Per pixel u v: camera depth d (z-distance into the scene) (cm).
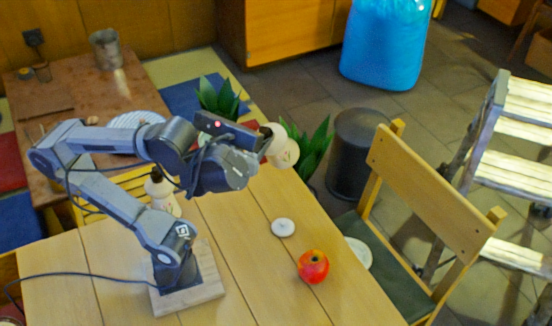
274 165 100.8
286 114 250.4
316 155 171.6
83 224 143.9
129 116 192.7
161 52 284.4
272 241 109.7
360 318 96.9
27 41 242.2
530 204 210.4
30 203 198.1
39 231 188.5
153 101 202.8
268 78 272.8
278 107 254.4
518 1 293.3
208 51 290.6
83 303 97.8
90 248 107.3
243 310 97.5
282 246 108.8
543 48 274.7
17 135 186.0
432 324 169.7
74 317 95.7
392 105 257.9
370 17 240.5
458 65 287.0
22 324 121.1
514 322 170.9
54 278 101.7
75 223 183.8
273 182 122.7
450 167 207.7
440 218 115.2
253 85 267.8
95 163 169.5
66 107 196.8
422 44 250.3
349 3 268.9
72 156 79.1
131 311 96.8
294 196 119.5
